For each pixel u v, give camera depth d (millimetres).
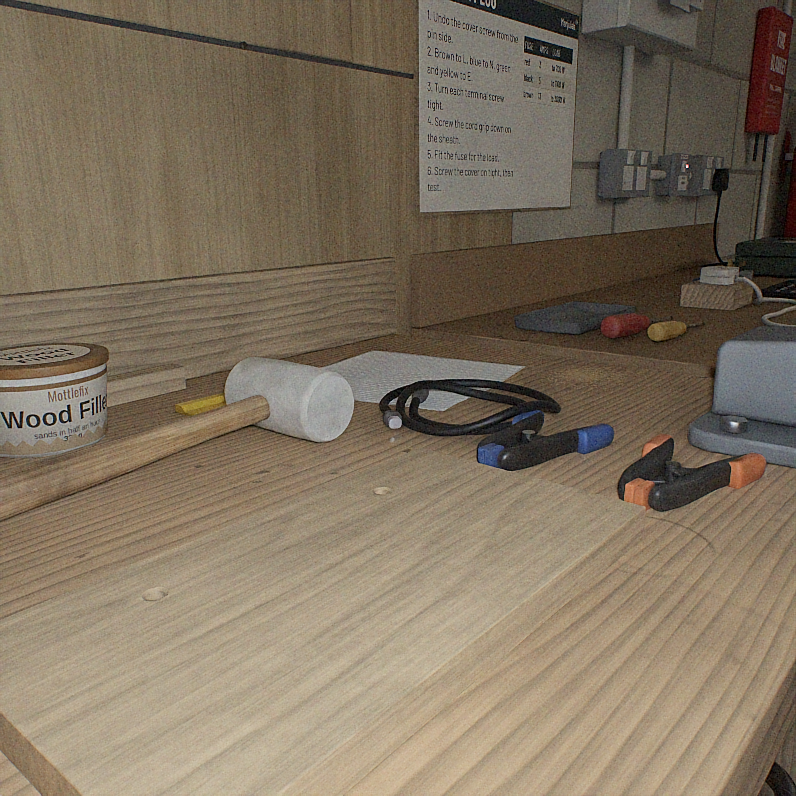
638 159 1397
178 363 729
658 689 268
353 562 326
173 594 302
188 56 707
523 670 279
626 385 693
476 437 550
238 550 339
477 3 1013
